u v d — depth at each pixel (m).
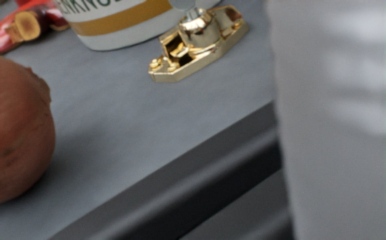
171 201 0.210
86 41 0.444
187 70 0.336
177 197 0.211
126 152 0.294
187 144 0.274
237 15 0.347
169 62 0.349
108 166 0.290
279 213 0.176
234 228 0.179
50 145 0.288
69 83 0.414
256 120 0.224
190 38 0.333
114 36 0.418
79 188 0.284
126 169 0.280
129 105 0.339
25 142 0.272
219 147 0.220
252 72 0.307
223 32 0.351
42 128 0.280
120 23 0.408
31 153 0.276
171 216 0.212
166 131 0.294
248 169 0.215
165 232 0.213
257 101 0.279
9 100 0.269
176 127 0.293
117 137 0.312
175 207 0.211
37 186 0.305
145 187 0.220
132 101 0.342
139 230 0.210
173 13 0.404
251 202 0.185
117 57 0.415
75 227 0.219
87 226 0.215
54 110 0.383
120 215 0.212
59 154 0.325
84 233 0.213
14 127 0.268
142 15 0.402
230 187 0.215
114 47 0.426
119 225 0.209
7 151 0.267
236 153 0.214
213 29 0.334
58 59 0.472
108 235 0.209
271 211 0.178
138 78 0.367
